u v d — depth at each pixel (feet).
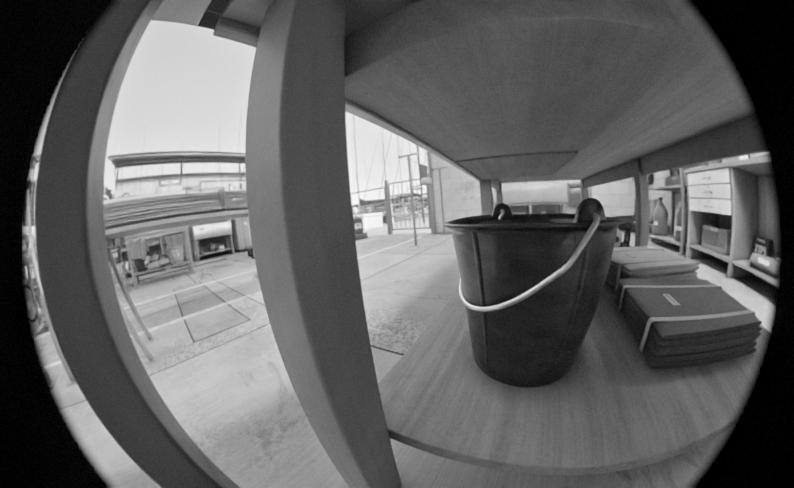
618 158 2.655
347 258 0.600
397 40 0.516
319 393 0.524
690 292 0.725
